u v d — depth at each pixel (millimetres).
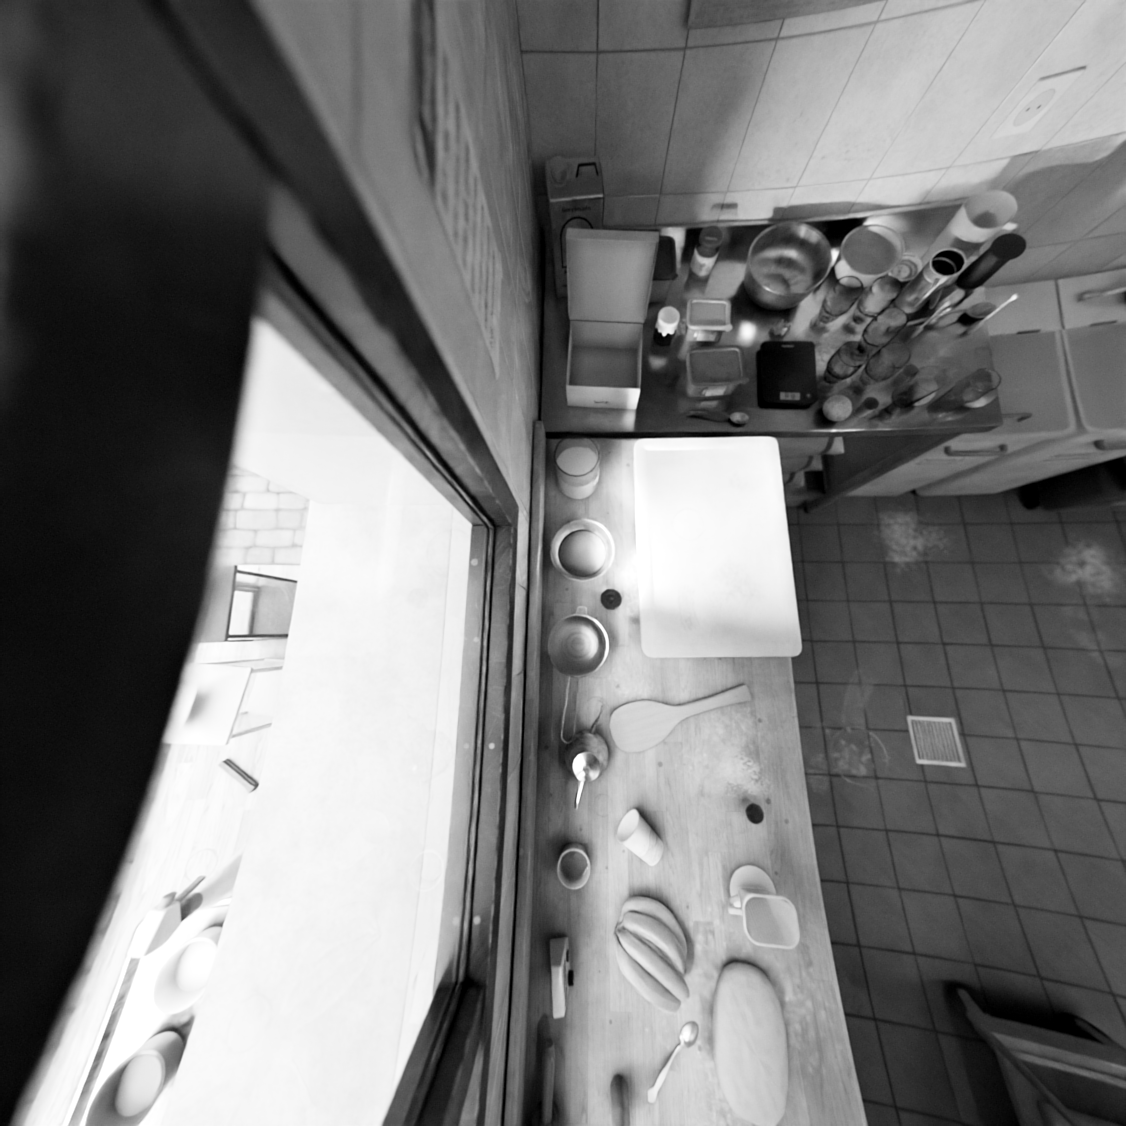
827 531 2046
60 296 129
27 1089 136
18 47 134
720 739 1011
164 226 157
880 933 1713
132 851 147
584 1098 886
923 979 1689
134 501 141
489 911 669
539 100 1028
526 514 984
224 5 190
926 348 1249
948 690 1892
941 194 1260
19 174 127
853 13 942
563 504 1139
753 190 1208
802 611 1966
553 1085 865
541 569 1068
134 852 147
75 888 135
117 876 144
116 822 141
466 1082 577
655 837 928
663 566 996
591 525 1084
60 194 133
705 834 970
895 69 1019
